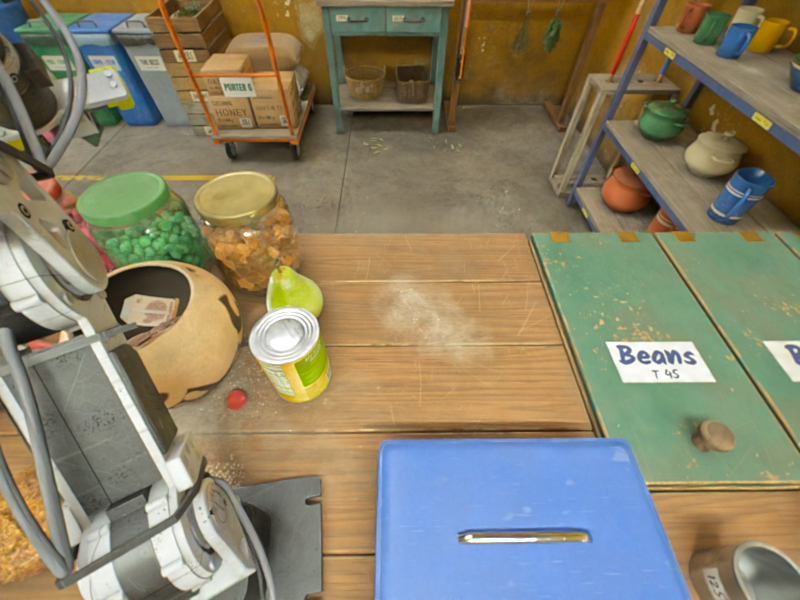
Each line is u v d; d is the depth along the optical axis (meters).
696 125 1.686
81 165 2.414
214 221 0.456
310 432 0.434
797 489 0.403
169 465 0.243
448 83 2.898
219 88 2.144
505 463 0.334
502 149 2.577
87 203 0.468
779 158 1.323
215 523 0.251
